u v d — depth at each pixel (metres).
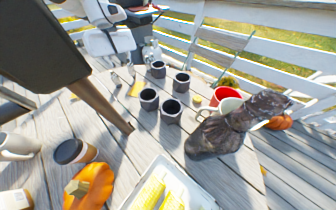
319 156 0.920
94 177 0.231
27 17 0.084
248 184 0.280
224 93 0.391
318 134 1.047
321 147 0.968
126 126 0.328
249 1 0.837
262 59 2.884
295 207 0.721
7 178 0.286
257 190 0.265
